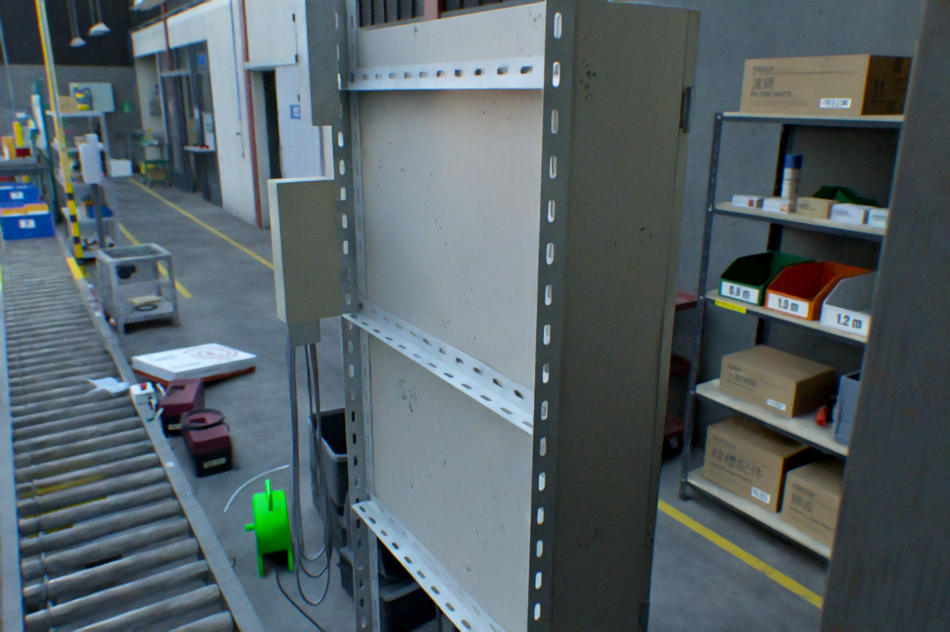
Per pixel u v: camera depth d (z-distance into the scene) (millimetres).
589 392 947
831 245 3096
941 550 481
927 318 466
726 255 3563
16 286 5968
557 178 833
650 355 995
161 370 4511
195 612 2645
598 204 876
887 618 520
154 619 2215
